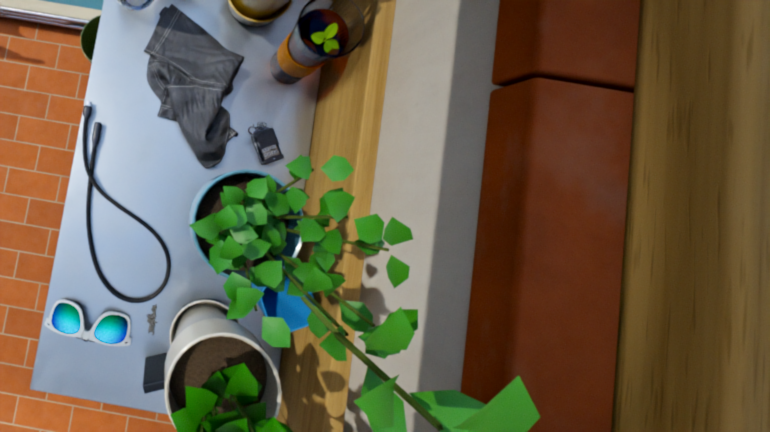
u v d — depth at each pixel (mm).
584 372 185
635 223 79
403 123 325
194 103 386
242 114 409
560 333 186
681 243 72
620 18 200
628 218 81
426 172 286
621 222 191
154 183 403
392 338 98
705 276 68
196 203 278
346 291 296
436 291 257
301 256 383
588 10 200
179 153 406
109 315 381
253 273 208
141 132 408
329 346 128
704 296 68
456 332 235
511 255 195
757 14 68
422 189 287
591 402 183
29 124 1262
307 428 311
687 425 67
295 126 408
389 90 355
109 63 415
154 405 384
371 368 100
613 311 187
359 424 315
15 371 1195
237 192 201
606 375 184
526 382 184
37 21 1251
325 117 383
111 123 409
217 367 295
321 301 324
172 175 404
